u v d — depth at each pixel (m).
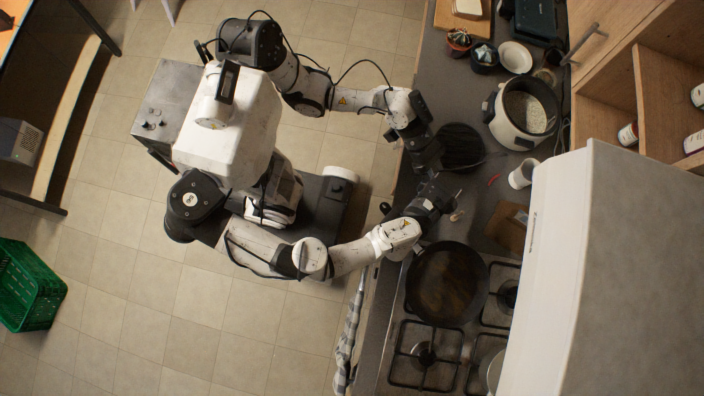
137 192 2.251
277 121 1.004
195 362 2.060
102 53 2.451
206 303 2.130
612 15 0.653
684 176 0.418
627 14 0.598
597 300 0.387
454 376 1.192
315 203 2.077
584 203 0.419
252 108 0.874
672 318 0.381
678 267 0.394
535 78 1.250
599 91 0.771
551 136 1.384
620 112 0.806
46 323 2.017
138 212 2.226
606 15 0.677
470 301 1.212
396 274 1.280
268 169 1.253
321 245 0.886
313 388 2.046
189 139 0.847
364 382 1.209
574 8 0.837
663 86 0.566
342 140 2.326
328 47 2.452
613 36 0.648
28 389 1.974
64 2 2.561
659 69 0.573
